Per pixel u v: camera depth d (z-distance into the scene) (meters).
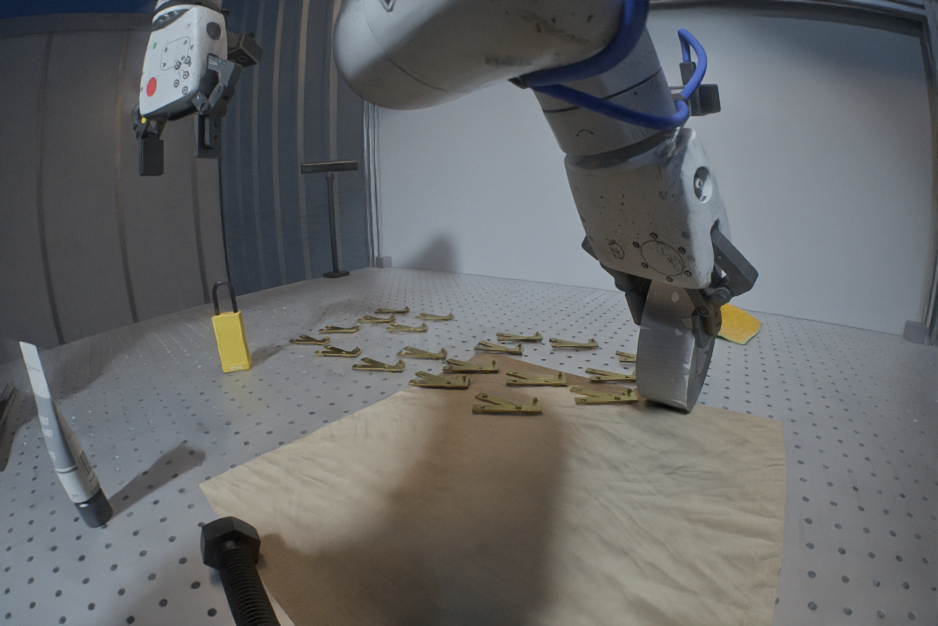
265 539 0.194
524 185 0.911
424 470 0.276
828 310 0.578
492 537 0.212
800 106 0.515
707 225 0.201
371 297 0.830
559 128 0.194
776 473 0.233
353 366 0.456
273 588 0.160
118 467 0.227
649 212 0.209
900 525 0.141
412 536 0.211
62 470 0.143
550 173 0.865
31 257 1.310
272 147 1.877
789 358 0.441
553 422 0.340
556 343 0.538
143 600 0.124
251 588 0.138
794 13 0.451
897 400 0.288
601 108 0.144
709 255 0.210
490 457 0.292
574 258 0.886
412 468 0.278
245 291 2.479
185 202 2.250
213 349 0.519
